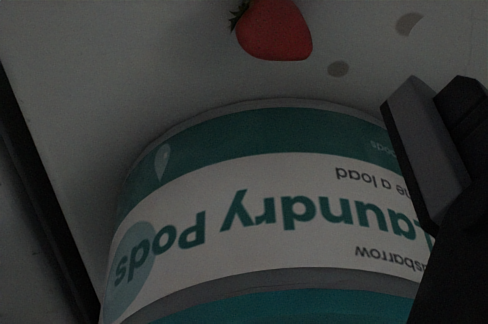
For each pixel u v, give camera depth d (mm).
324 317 253
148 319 387
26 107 327
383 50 313
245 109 333
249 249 273
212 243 280
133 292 289
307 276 366
